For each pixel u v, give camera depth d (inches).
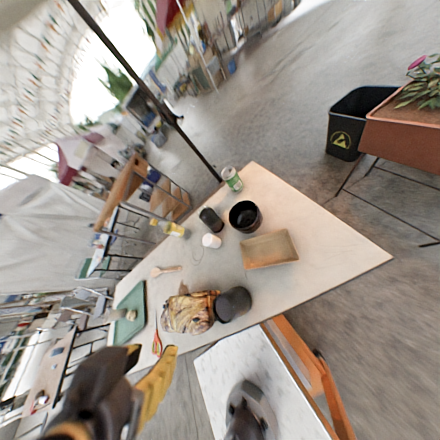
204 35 232.81
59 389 34.79
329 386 16.65
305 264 11.97
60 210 101.15
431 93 12.96
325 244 11.63
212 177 69.55
